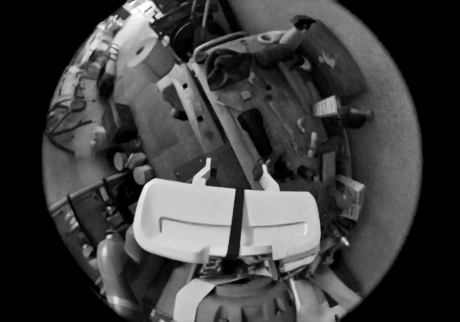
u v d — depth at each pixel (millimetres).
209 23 400
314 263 354
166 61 487
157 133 1252
